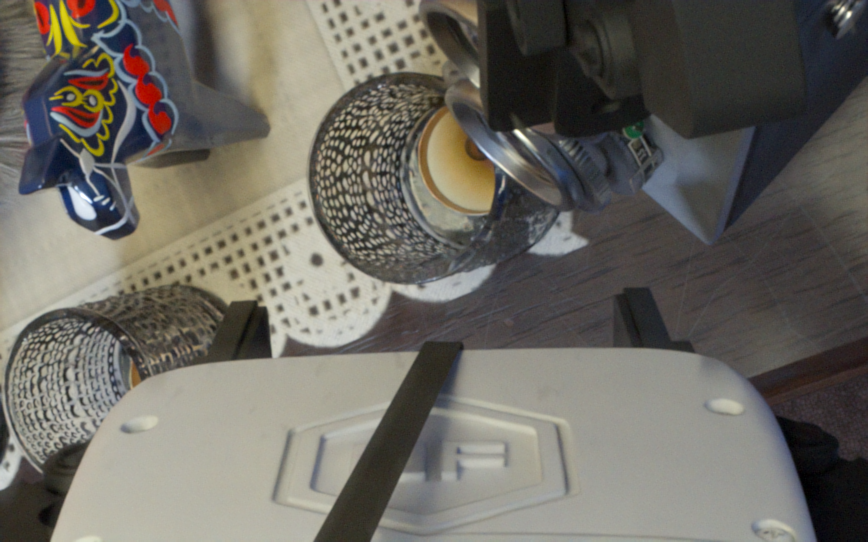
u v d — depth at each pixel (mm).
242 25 484
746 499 164
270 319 512
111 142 409
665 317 454
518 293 472
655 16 123
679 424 182
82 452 230
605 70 141
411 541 156
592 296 462
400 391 188
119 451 189
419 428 172
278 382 203
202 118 448
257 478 174
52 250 543
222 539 161
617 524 157
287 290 508
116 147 411
